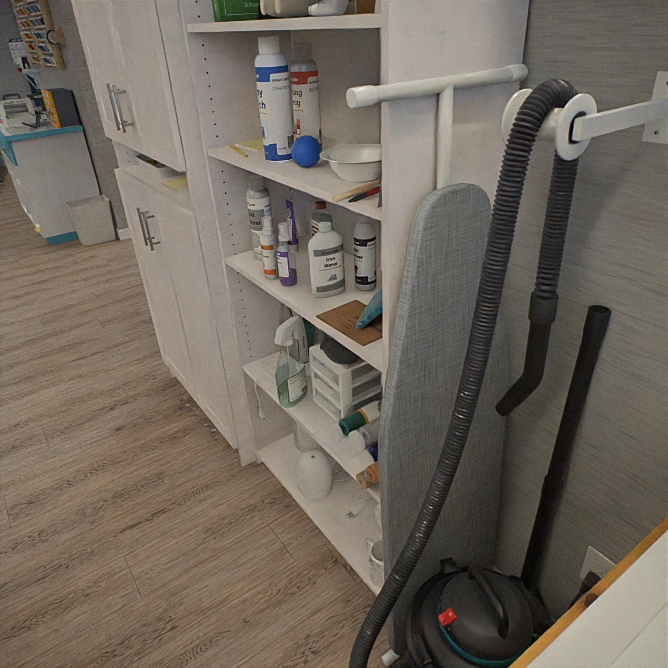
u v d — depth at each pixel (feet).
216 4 4.322
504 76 2.998
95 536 6.010
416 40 2.665
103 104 6.406
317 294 4.502
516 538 4.730
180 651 4.862
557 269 2.892
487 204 3.166
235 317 5.772
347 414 5.069
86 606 5.288
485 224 3.219
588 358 3.343
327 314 4.252
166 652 4.860
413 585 4.231
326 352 4.962
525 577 4.341
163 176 6.328
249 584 5.402
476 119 3.118
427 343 3.293
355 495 6.031
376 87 2.567
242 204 5.295
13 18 21.426
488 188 3.419
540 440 4.098
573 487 3.979
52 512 6.342
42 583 5.533
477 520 4.470
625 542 3.749
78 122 13.475
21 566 5.722
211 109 4.758
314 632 4.948
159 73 4.509
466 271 3.269
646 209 2.886
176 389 8.344
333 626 4.987
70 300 11.282
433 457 3.766
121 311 10.725
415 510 3.870
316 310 4.348
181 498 6.426
